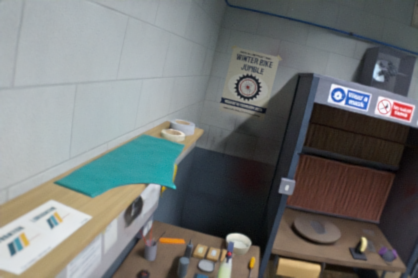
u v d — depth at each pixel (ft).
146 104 4.146
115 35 2.798
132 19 3.069
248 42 8.314
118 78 3.104
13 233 1.423
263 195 8.855
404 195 7.141
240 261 4.961
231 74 8.447
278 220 5.938
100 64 2.654
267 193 8.838
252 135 8.641
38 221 1.589
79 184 2.191
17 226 1.486
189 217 9.119
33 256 1.316
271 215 7.086
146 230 4.904
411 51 7.877
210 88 8.550
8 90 1.573
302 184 8.152
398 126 7.745
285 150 7.613
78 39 2.199
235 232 9.080
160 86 4.572
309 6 8.070
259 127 8.598
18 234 1.428
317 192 8.138
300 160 8.059
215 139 8.730
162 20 3.951
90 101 2.624
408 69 7.032
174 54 4.877
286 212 7.969
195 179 8.933
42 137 1.997
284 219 7.521
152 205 4.162
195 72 6.698
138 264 4.197
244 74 8.423
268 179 8.779
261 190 8.838
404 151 7.781
